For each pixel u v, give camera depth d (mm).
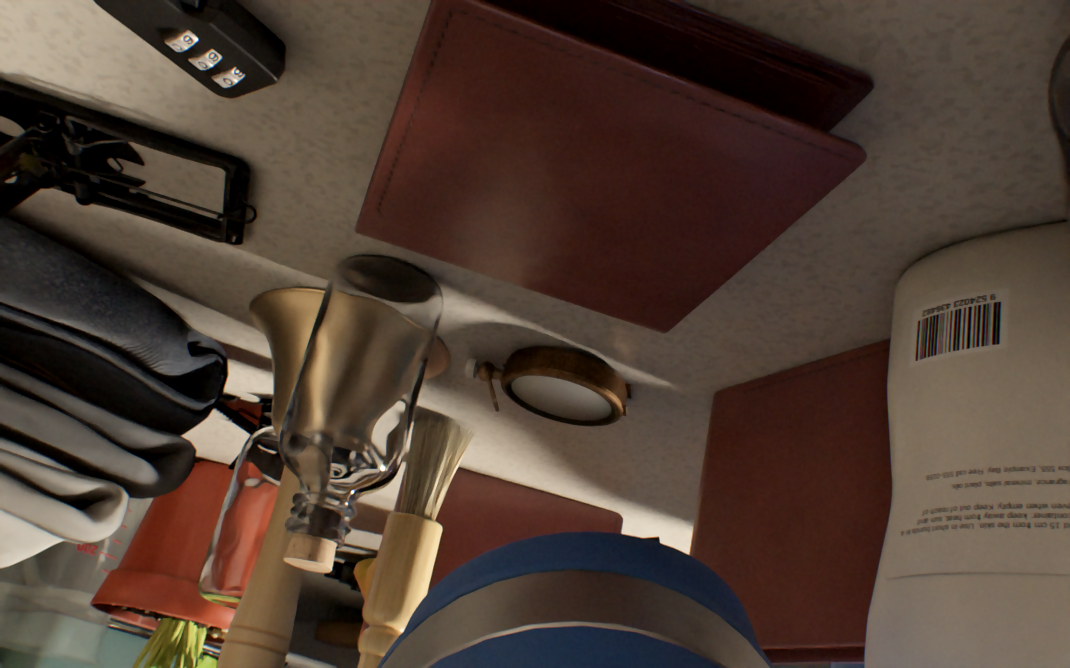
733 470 387
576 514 579
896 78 241
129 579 620
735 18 234
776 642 338
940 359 278
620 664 151
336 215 349
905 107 249
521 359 410
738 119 231
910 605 256
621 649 156
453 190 279
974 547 251
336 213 348
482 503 566
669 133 240
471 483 568
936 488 266
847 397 354
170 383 459
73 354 438
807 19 230
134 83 304
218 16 255
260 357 481
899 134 258
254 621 382
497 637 162
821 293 332
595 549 221
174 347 427
